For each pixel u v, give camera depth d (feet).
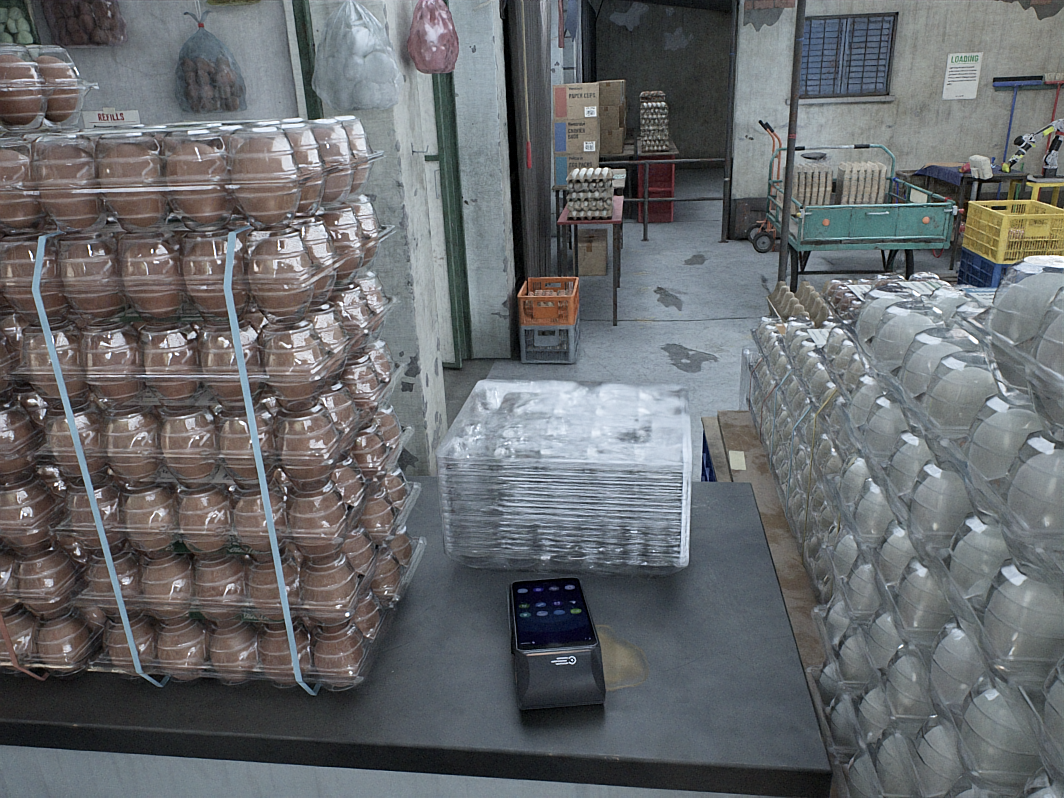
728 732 2.086
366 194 8.909
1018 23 24.268
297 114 9.001
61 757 2.340
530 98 16.902
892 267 19.583
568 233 26.669
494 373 15.976
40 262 1.848
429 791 2.213
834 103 25.676
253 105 9.023
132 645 2.201
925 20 24.530
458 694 2.257
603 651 2.397
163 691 2.318
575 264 21.931
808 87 25.562
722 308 19.677
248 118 9.083
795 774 1.972
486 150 15.277
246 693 2.296
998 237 16.584
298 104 8.642
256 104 9.015
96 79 9.126
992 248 16.857
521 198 16.554
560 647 2.196
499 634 2.494
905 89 25.287
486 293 16.313
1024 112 25.125
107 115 9.255
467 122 15.130
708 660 2.345
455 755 2.083
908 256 18.249
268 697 2.277
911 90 25.277
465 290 16.323
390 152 8.709
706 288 21.564
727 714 2.145
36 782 2.392
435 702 2.231
